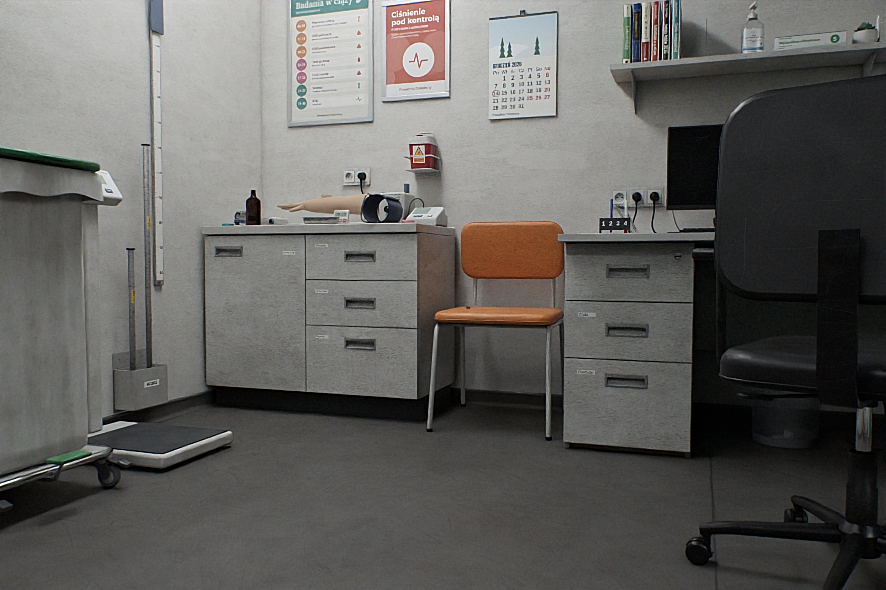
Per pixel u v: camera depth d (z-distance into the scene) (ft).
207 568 5.038
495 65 10.568
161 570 5.003
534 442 8.612
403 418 9.827
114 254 8.960
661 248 7.871
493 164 10.679
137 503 6.390
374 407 9.967
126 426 8.520
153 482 7.001
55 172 6.126
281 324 10.120
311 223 9.989
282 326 10.116
